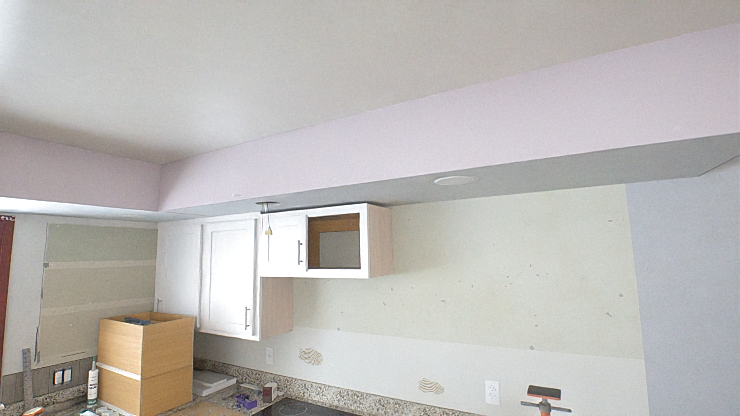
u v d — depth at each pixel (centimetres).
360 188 143.5
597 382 143.5
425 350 181.7
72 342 208.9
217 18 79.0
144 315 236.6
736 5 76.4
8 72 96.9
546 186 149.4
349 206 178.6
